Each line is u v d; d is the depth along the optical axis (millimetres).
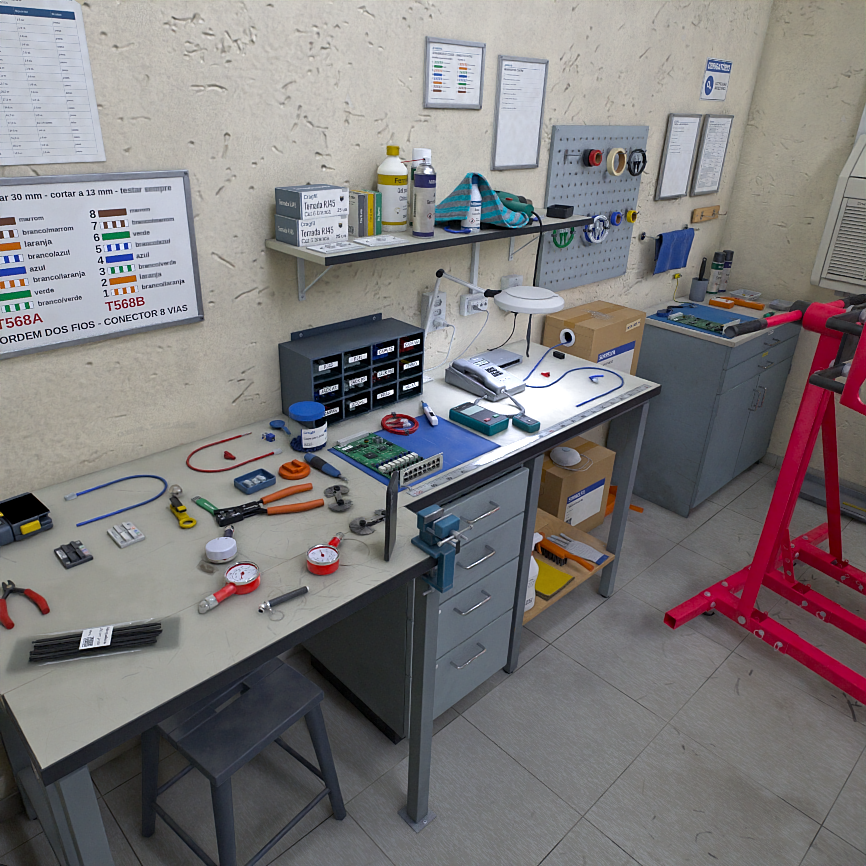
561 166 2387
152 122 1432
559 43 2196
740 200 3388
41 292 1385
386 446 1762
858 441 3309
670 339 2964
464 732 2049
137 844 1707
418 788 1722
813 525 3144
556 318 2590
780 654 2393
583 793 1884
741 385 3011
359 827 1771
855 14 2852
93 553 1327
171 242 1535
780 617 2567
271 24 1535
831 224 2931
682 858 1731
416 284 2120
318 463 1642
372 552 1367
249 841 1726
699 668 2319
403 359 2097
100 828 1049
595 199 2594
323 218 1660
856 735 2094
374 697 1966
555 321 2597
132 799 1814
